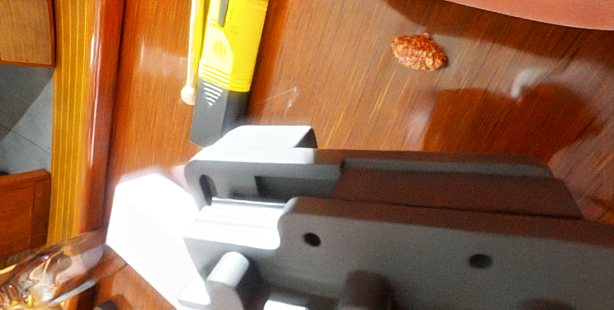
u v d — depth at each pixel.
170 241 0.207
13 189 1.974
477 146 0.152
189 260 0.203
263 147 0.059
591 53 0.129
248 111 0.205
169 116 0.237
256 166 0.055
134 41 0.237
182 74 0.223
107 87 0.246
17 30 1.636
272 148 0.058
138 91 0.246
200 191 0.063
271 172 0.055
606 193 0.136
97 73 0.235
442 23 0.148
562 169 0.140
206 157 0.059
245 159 0.056
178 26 0.216
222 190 0.061
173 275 0.214
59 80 1.837
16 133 2.145
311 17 0.175
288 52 0.185
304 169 0.052
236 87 0.185
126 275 0.306
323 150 0.055
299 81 0.185
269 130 0.068
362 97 0.171
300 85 0.186
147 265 0.224
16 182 1.964
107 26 0.226
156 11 0.221
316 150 0.055
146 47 0.232
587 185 0.137
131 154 0.265
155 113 0.242
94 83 0.238
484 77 0.145
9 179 1.953
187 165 0.060
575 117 0.134
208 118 0.195
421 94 0.158
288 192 0.059
